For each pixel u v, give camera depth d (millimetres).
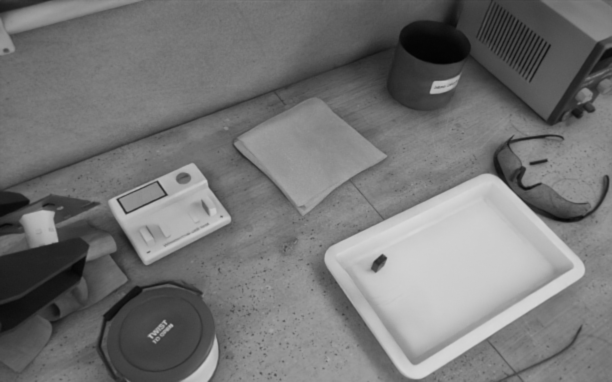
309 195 652
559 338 573
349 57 823
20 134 592
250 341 543
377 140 730
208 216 613
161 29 593
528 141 753
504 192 654
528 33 739
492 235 645
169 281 498
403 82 752
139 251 578
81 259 317
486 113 782
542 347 565
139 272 580
